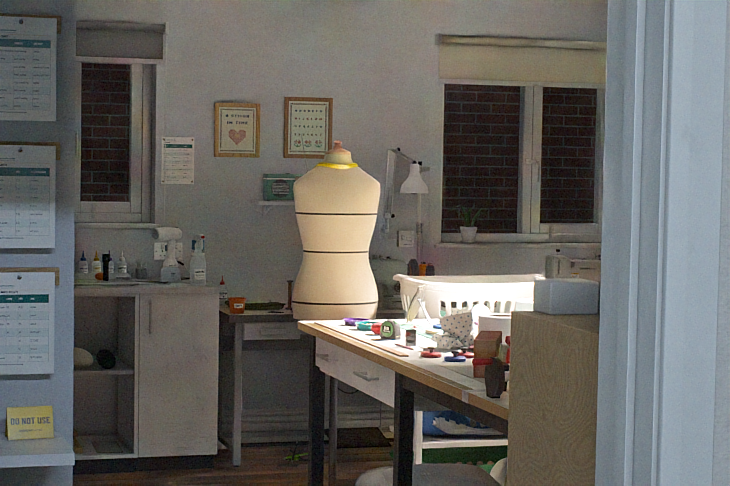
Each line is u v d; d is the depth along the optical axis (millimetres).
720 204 1834
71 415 3648
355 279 6309
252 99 8366
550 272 8510
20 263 3594
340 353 5669
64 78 3598
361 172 6359
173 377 7735
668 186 1822
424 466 5437
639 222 1876
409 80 8608
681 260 1826
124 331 7991
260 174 8403
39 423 3531
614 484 1915
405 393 5020
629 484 1892
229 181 8357
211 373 7788
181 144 8270
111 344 8194
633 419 1889
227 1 8296
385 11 8546
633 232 1874
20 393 3612
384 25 8549
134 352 7685
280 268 8465
